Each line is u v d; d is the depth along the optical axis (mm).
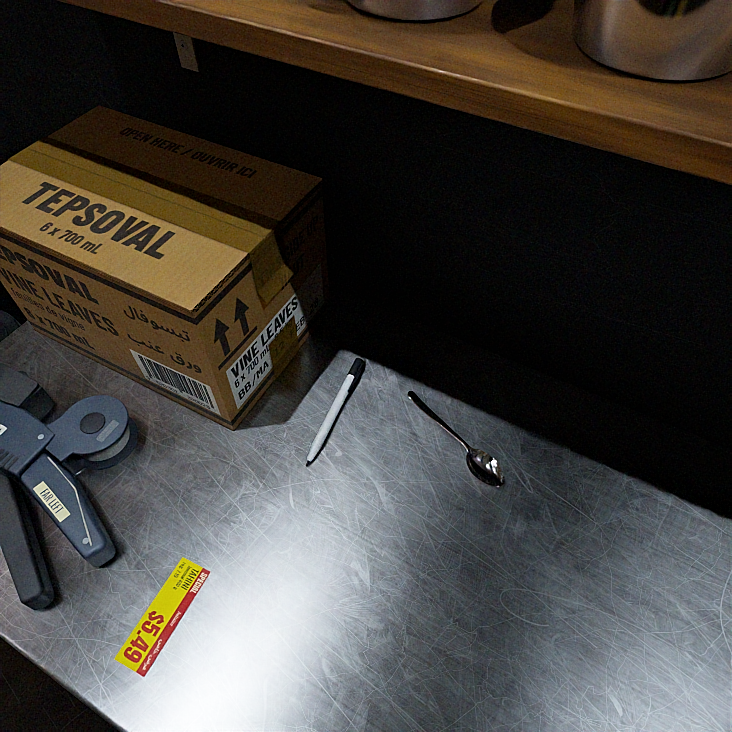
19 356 641
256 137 625
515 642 458
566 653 453
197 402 573
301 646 456
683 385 569
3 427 541
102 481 546
